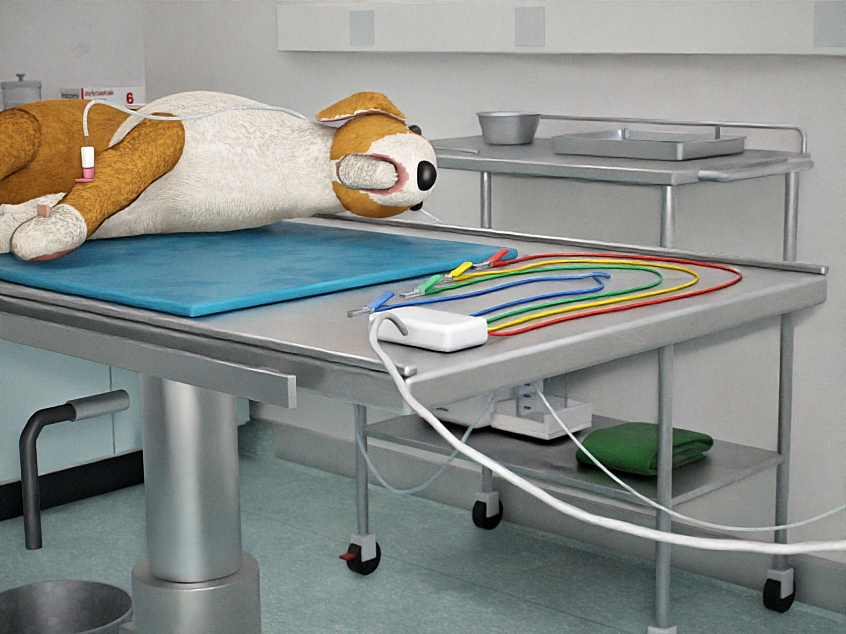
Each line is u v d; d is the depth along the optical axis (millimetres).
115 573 3273
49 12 4014
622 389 3267
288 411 4031
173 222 1780
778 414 2951
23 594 2528
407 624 2976
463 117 3467
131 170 1662
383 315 1183
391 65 3598
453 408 3155
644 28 3046
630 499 2733
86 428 3696
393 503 3721
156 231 1790
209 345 1278
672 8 2995
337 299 1440
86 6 4092
